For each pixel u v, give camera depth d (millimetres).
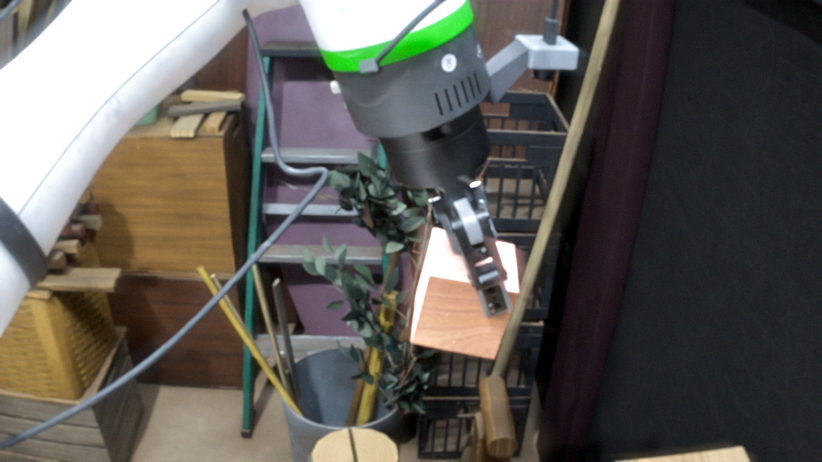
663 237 1334
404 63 416
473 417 2021
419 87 424
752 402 929
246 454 2087
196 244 2071
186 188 1981
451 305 537
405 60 415
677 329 1243
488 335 549
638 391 1428
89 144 369
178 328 2221
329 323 2291
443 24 412
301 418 1512
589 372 1676
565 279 2105
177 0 403
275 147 445
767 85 916
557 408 1931
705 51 1129
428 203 1864
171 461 2025
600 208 1606
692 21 1178
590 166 1694
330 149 2119
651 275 1393
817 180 787
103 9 379
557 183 1587
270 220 2251
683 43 1225
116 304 2171
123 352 2038
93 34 371
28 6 1712
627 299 1536
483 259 471
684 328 1211
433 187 478
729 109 1046
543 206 1849
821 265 772
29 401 1720
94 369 1817
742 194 1004
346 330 2293
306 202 433
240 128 2150
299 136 2200
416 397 1569
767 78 915
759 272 942
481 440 1618
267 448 2118
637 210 1461
